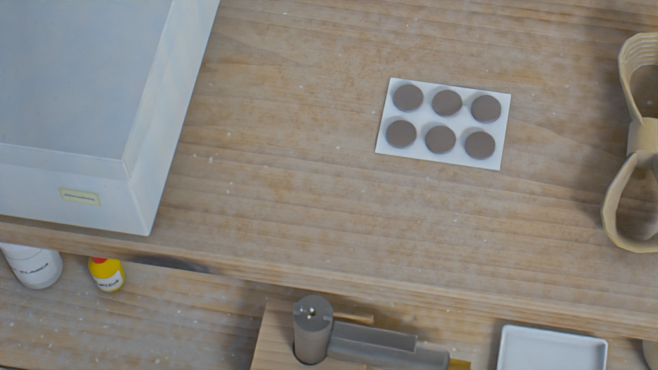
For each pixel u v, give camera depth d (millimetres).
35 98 822
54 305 1388
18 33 846
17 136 808
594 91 956
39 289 1397
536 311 877
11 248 1321
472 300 877
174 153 922
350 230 896
